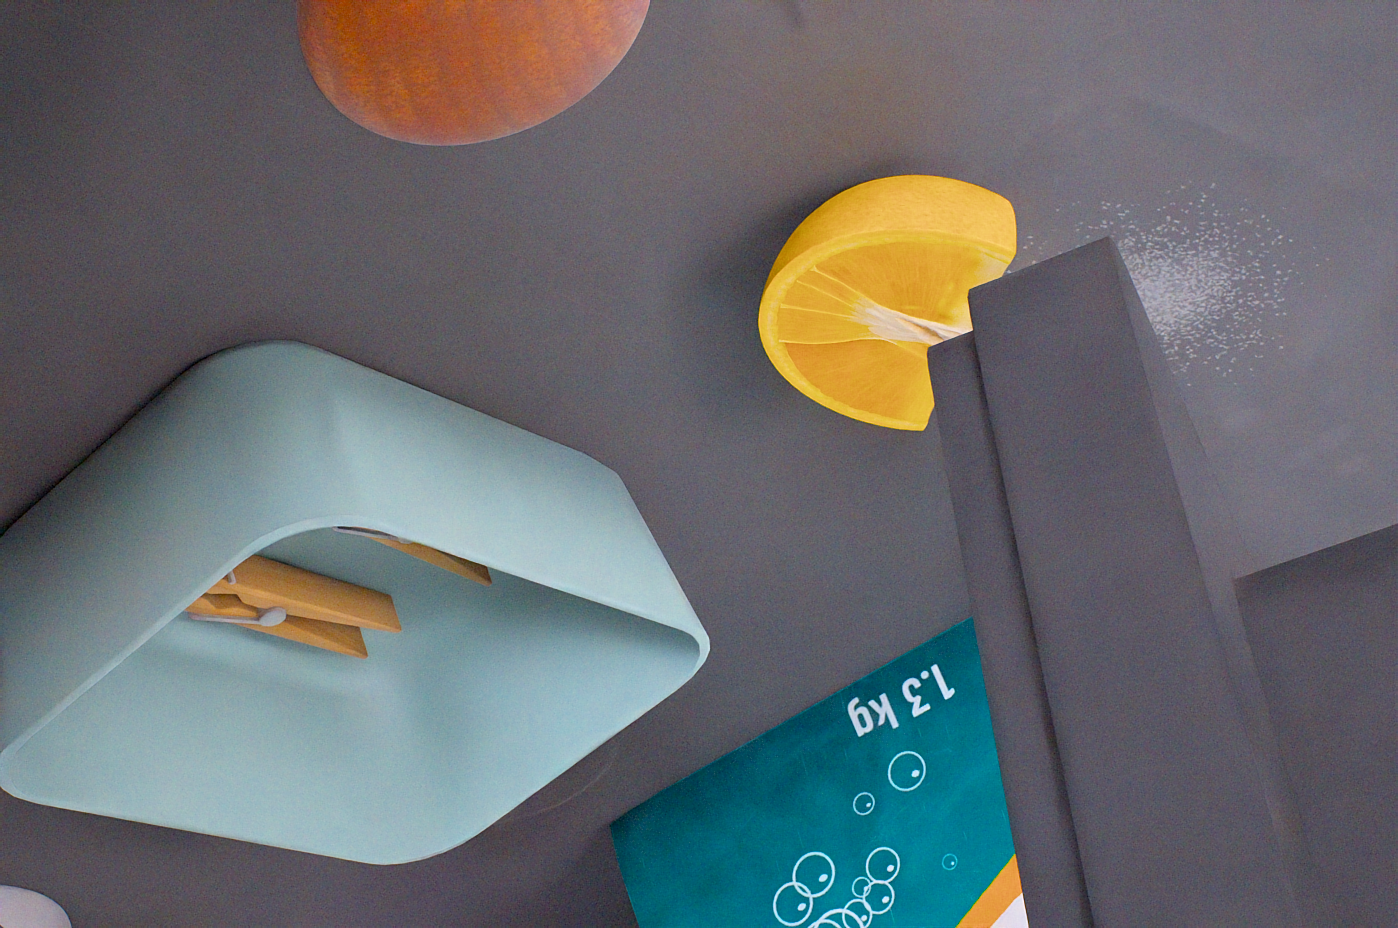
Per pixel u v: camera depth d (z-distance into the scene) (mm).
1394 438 673
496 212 467
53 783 490
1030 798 69
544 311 497
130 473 468
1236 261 571
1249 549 699
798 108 472
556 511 506
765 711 679
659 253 494
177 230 441
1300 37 508
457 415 501
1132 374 77
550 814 685
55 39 395
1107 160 521
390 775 571
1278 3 496
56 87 403
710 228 493
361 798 564
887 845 658
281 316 470
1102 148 516
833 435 573
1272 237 568
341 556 539
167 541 454
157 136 420
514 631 566
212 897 657
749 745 688
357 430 464
